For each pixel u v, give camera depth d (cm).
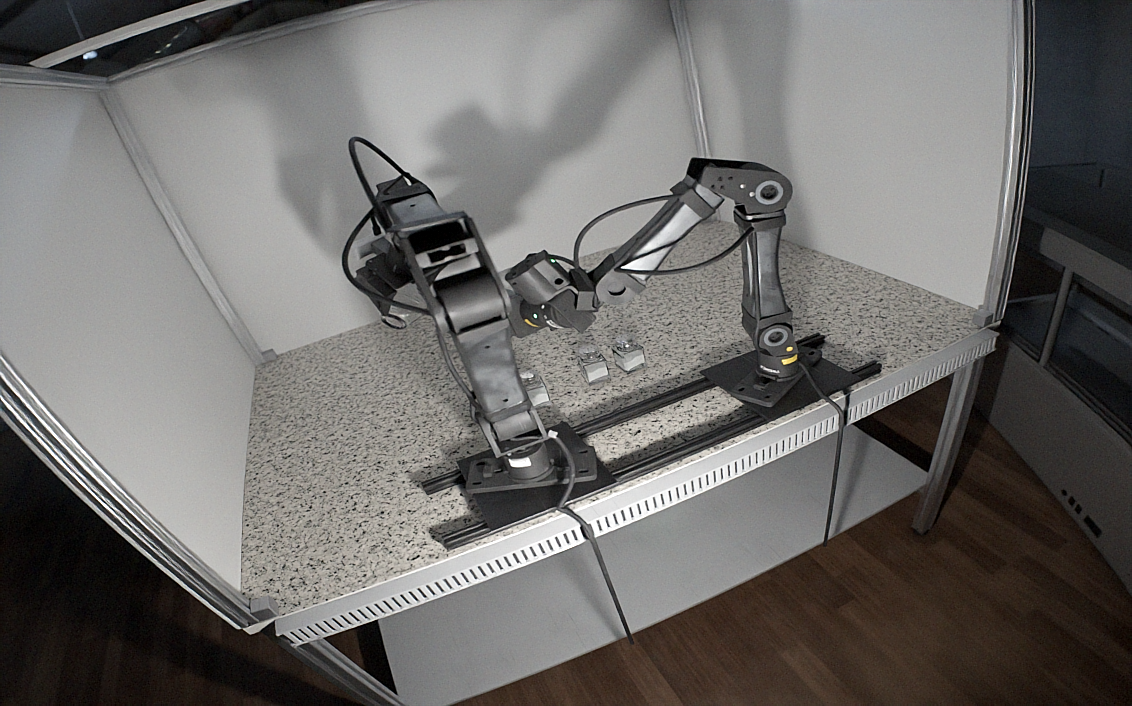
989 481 155.6
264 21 936.6
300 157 128.4
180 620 165.6
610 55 141.6
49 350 58.3
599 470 84.8
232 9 706.9
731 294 131.5
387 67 124.6
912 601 129.1
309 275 144.2
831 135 119.8
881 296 117.9
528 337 131.6
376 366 133.6
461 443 101.1
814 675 118.8
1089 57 289.5
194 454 86.9
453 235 61.2
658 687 125.0
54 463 50.4
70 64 476.2
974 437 172.8
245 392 129.0
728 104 145.9
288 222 135.3
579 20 133.8
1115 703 88.9
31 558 204.5
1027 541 133.9
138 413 74.5
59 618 171.0
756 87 132.8
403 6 117.2
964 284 106.4
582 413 102.3
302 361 144.5
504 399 76.2
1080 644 104.2
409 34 122.1
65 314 64.9
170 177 119.0
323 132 127.4
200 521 77.5
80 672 148.1
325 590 75.9
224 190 125.5
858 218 125.4
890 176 110.9
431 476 94.6
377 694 92.1
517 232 159.5
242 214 130.0
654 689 124.7
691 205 74.1
